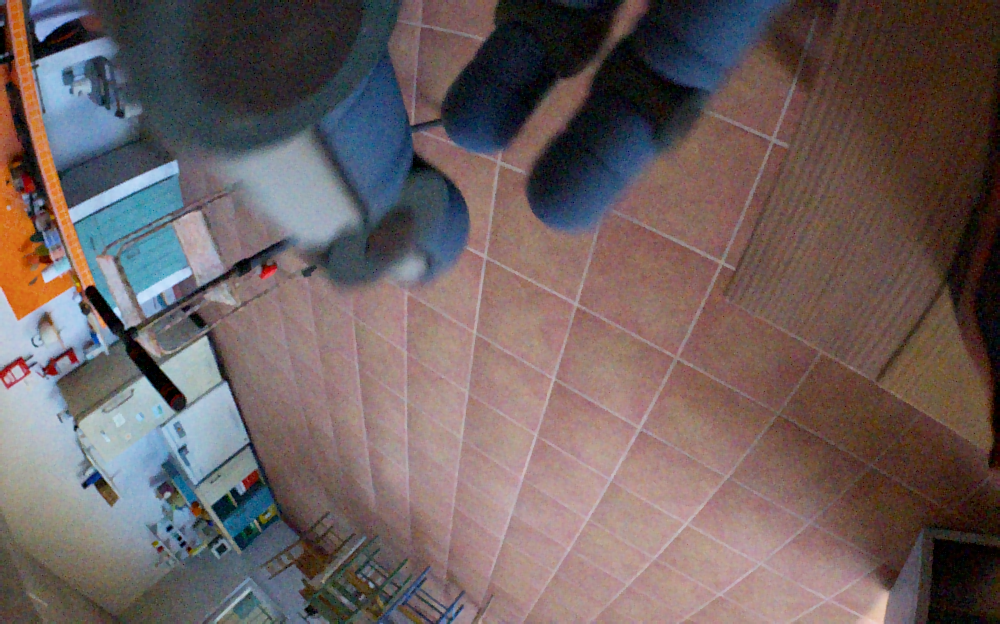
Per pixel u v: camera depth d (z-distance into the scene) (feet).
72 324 10.799
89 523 13.258
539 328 5.868
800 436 4.526
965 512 3.640
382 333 7.863
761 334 4.298
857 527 4.560
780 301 1.240
